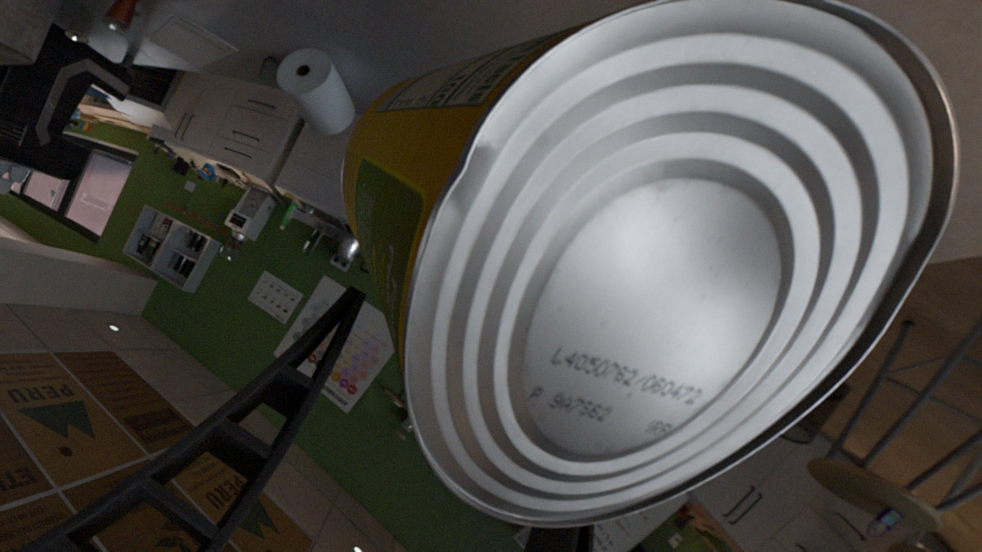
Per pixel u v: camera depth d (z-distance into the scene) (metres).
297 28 0.538
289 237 2.675
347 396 2.454
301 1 0.440
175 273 3.504
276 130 2.101
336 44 0.511
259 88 2.114
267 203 2.529
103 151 4.161
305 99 0.642
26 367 2.101
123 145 3.788
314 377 0.060
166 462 0.057
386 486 2.239
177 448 0.057
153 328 3.663
